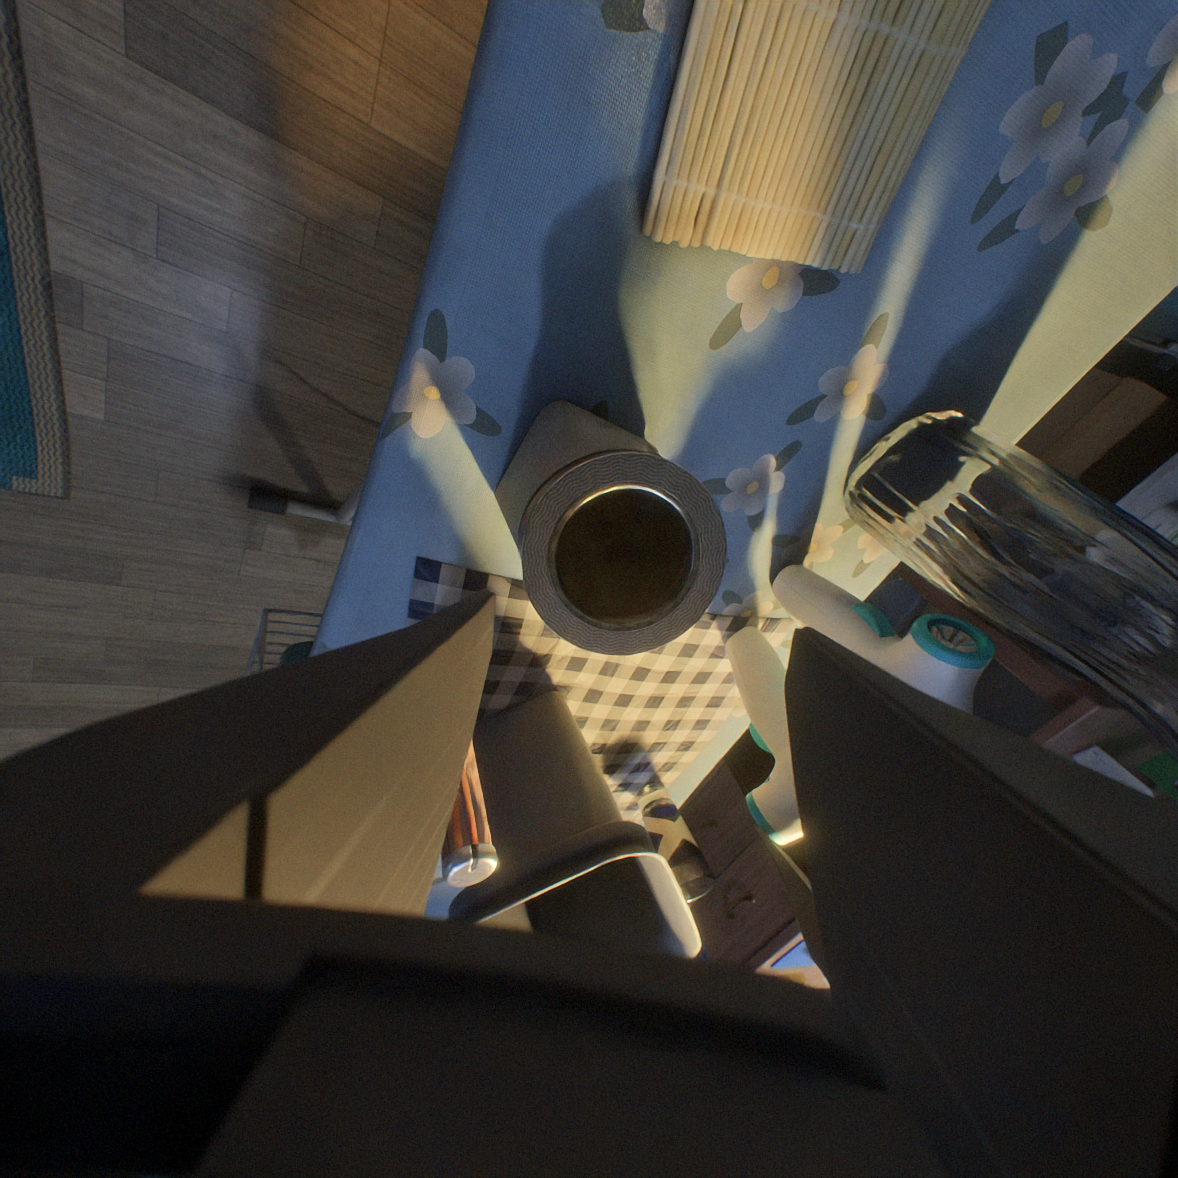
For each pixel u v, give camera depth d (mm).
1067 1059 53
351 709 61
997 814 60
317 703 61
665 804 581
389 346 1153
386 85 949
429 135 993
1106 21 292
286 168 973
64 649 1372
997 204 325
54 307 1009
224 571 1351
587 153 258
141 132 920
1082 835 54
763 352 336
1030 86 297
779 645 514
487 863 311
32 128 898
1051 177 326
